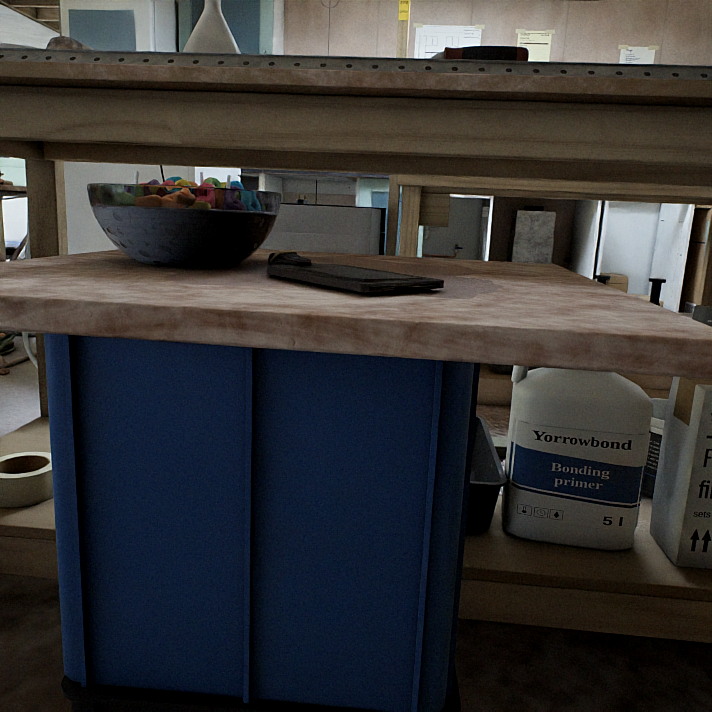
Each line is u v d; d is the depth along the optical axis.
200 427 0.440
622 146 0.744
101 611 0.476
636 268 4.265
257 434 0.437
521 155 0.757
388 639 0.462
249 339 0.303
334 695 0.475
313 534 0.450
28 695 0.874
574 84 0.693
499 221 4.349
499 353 0.291
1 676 0.906
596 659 0.998
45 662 0.937
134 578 0.468
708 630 0.857
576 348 0.287
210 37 1.107
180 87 0.766
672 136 0.737
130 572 0.467
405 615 0.457
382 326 0.294
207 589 0.465
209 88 0.764
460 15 4.110
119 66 0.735
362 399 0.426
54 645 0.974
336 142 0.774
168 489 0.451
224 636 0.472
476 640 1.030
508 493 0.956
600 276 2.686
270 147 0.784
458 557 0.469
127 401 0.440
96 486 0.455
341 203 4.425
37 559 0.934
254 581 0.461
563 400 0.896
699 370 0.282
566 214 4.298
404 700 0.472
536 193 2.728
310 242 2.274
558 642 1.035
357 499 0.442
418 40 4.161
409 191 2.176
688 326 0.315
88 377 0.438
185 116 0.784
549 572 0.867
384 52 4.199
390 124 0.764
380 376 0.422
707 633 0.858
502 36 4.112
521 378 0.956
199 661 0.478
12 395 2.187
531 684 0.938
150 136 0.793
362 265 0.578
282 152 1.191
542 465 0.919
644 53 4.051
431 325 0.292
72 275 0.408
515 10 4.074
